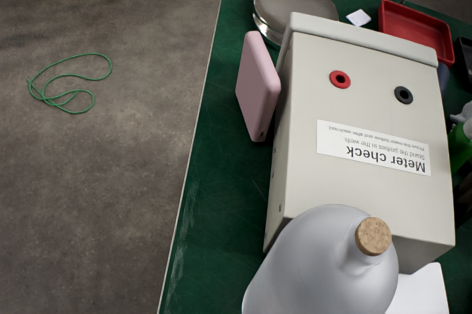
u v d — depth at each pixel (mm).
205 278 428
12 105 1376
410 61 397
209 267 432
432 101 381
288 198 349
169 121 1349
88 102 1374
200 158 468
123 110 1363
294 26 403
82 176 1293
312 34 404
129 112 1361
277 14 511
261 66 392
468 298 416
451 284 422
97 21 1487
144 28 1473
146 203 1265
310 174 355
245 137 476
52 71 1417
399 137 367
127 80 1400
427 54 397
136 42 1452
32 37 1469
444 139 368
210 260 434
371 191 350
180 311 418
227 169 464
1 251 1222
